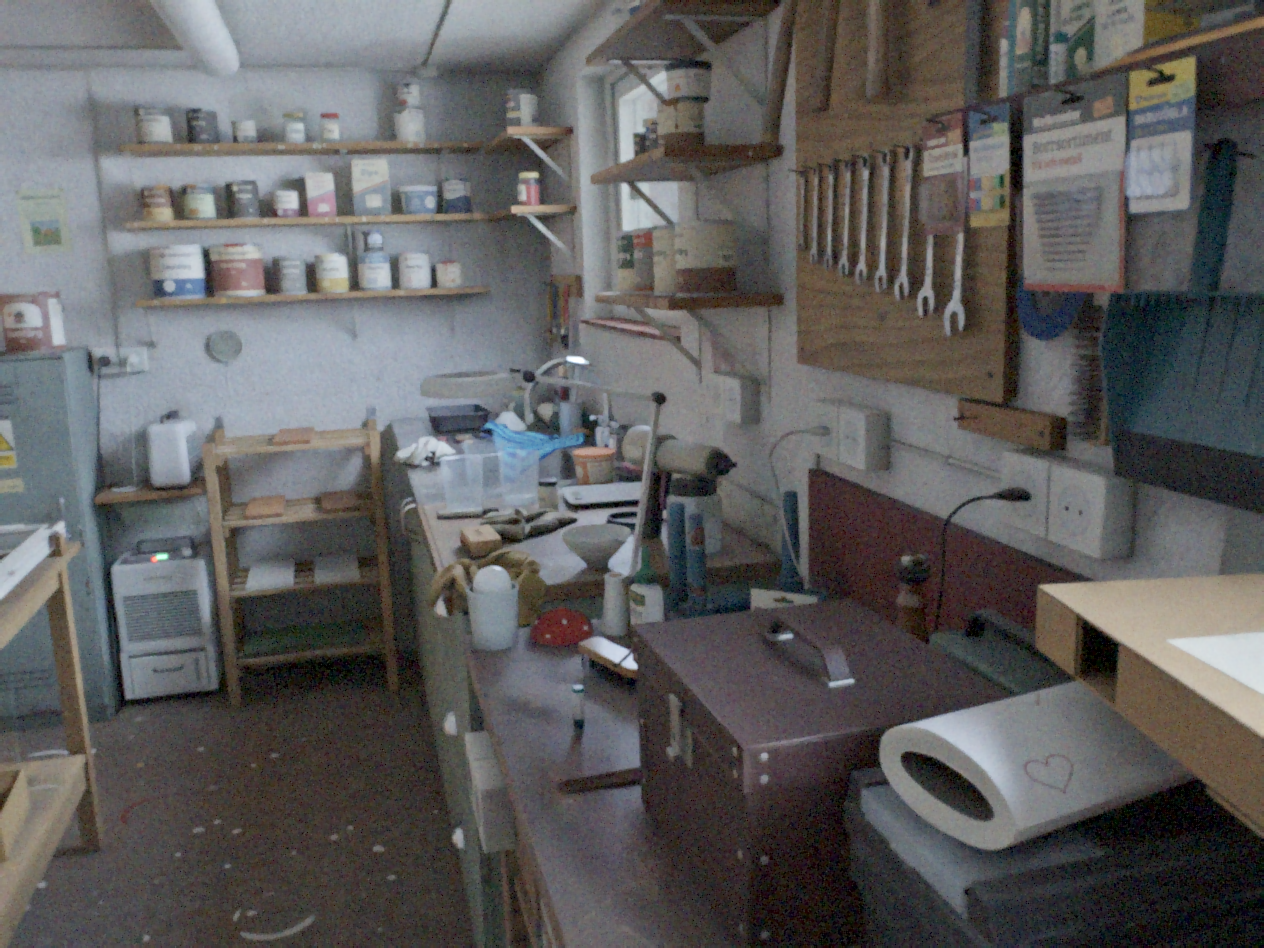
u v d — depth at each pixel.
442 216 3.667
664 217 2.260
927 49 1.307
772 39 1.818
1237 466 0.880
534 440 3.301
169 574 3.610
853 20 1.484
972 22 1.180
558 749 1.254
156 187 3.493
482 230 3.914
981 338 1.245
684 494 1.959
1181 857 0.654
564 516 2.222
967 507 1.345
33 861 2.242
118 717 3.578
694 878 0.971
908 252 1.369
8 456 3.316
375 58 3.497
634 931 0.905
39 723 3.502
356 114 3.740
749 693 0.910
